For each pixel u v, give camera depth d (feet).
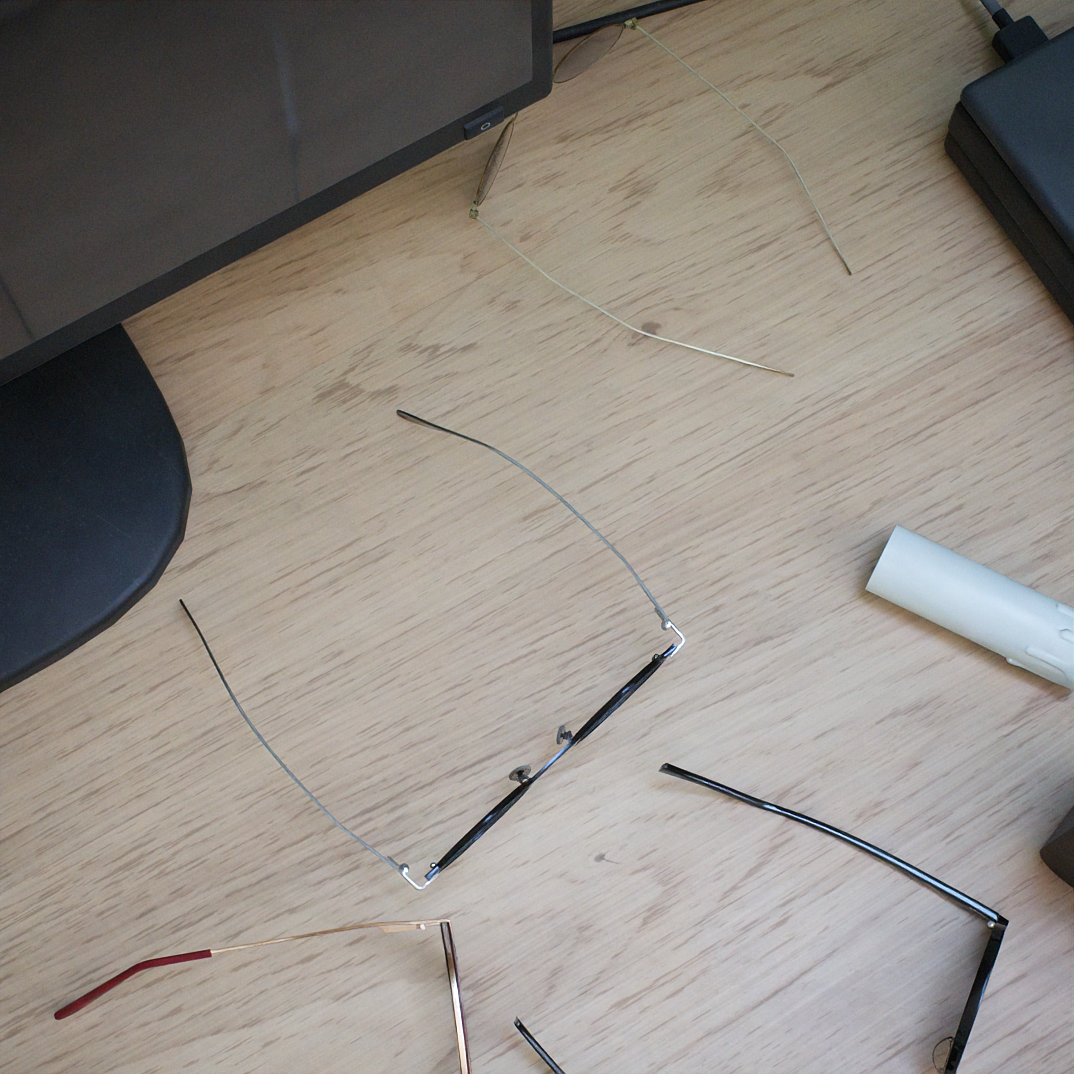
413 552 2.525
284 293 2.632
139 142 1.962
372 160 2.241
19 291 2.079
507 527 2.535
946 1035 2.346
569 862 2.409
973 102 2.531
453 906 2.394
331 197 2.265
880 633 2.491
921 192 2.671
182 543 2.530
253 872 2.407
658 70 2.728
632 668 2.479
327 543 2.530
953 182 2.676
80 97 1.847
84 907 2.395
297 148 2.132
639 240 2.652
